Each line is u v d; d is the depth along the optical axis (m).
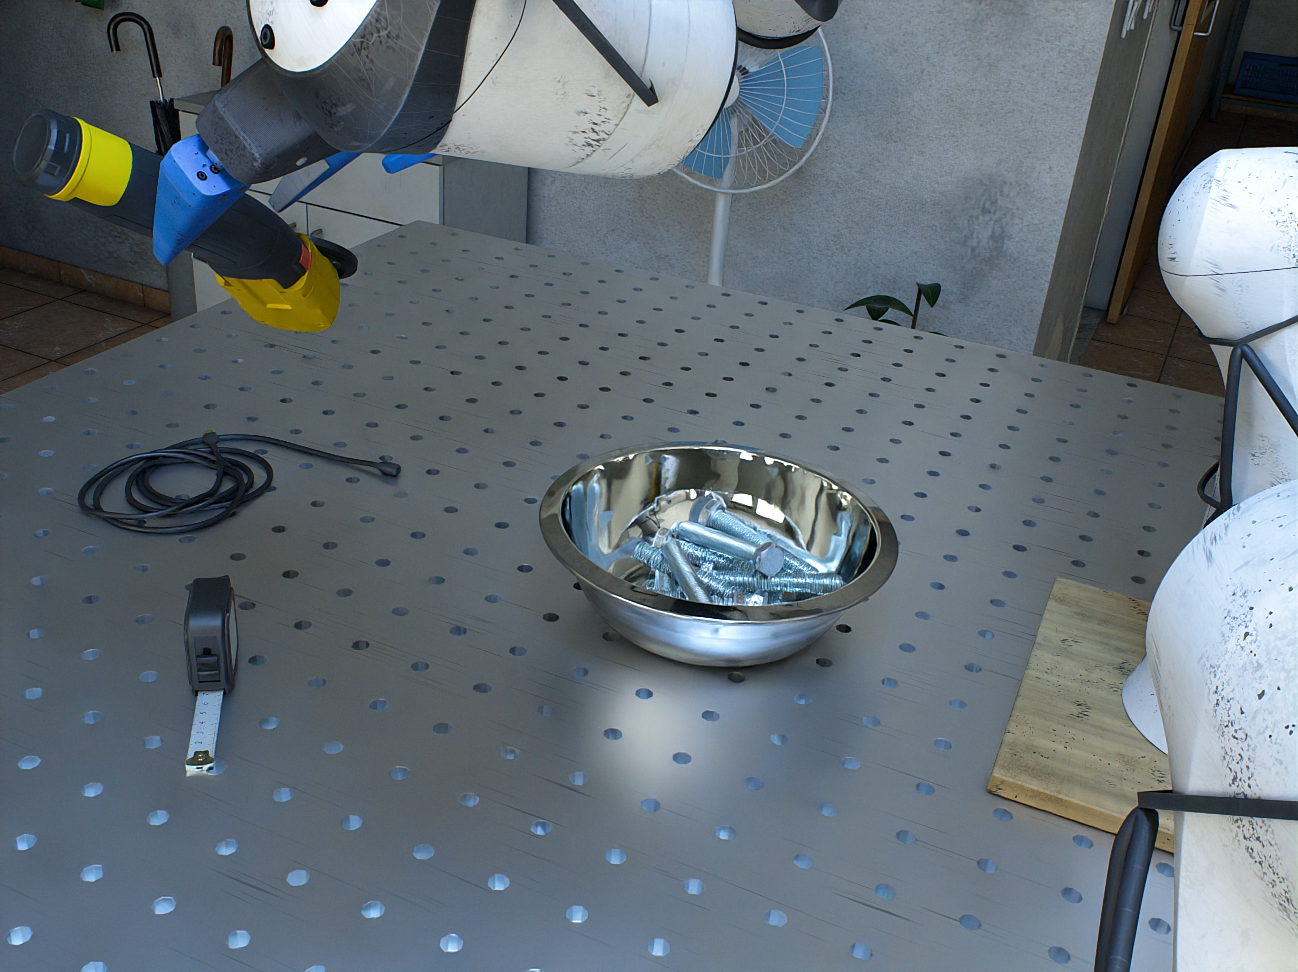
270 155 0.578
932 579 1.074
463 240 1.763
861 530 1.004
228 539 1.042
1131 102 3.303
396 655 0.923
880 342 1.548
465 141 0.437
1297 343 0.735
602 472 1.039
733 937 0.718
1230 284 0.740
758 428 1.307
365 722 0.856
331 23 0.391
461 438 1.234
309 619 0.954
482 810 0.791
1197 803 0.347
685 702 0.902
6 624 0.919
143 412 1.230
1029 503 1.209
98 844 0.742
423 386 1.332
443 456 1.199
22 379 3.368
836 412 1.357
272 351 1.381
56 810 0.763
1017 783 0.830
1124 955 0.365
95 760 0.803
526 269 1.679
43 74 3.683
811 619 0.870
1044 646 0.969
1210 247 0.737
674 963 0.699
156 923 0.695
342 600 0.979
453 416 1.276
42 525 1.038
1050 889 0.770
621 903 0.734
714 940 0.715
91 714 0.844
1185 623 0.364
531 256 1.727
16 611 0.933
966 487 1.228
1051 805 0.826
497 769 0.825
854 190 2.805
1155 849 0.808
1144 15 2.981
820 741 0.876
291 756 0.821
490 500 1.133
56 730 0.825
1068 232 2.782
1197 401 1.463
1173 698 0.368
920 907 0.749
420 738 0.846
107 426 1.198
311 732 0.842
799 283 2.947
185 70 3.458
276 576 1.000
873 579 0.914
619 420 1.298
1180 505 1.230
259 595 0.976
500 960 0.692
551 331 1.495
